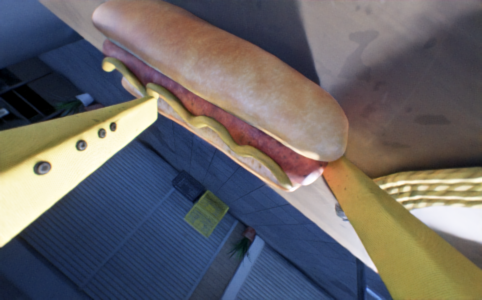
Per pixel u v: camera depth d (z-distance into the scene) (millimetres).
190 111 89
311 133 59
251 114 65
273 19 75
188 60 70
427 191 80
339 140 59
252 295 2992
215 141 96
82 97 3110
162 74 86
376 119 79
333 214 166
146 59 79
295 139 61
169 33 74
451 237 102
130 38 78
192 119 88
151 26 76
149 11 78
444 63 55
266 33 81
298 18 69
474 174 63
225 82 67
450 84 57
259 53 67
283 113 62
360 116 83
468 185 67
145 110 76
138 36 77
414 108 68
